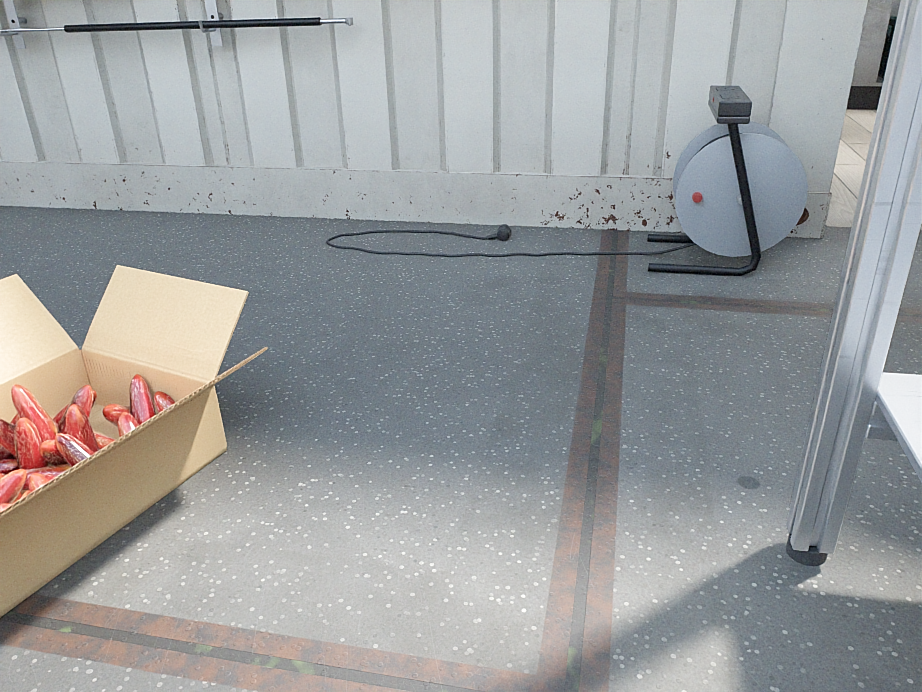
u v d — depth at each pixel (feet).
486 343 4.552
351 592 2.754
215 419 3.477
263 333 4.760
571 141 6.185
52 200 7.487
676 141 6.012
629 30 5.769
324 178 6.770
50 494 2.765
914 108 2.054
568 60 5.905
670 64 5.775
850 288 2.337
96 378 3.868
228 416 3.875
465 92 6.184
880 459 3.398
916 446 2.168
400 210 6.757
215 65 6.584
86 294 5.427
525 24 5.906
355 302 5.167
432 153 6.537
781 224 5.283
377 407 3.918
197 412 3.365
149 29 6.296
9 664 2.497
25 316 3.698
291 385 4.150
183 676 2.440
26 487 3.248
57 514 2.808
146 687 2.405
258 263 5.914
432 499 3.227
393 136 6.515
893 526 2.995
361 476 3.386
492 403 3.924
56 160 7.359
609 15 5.703
